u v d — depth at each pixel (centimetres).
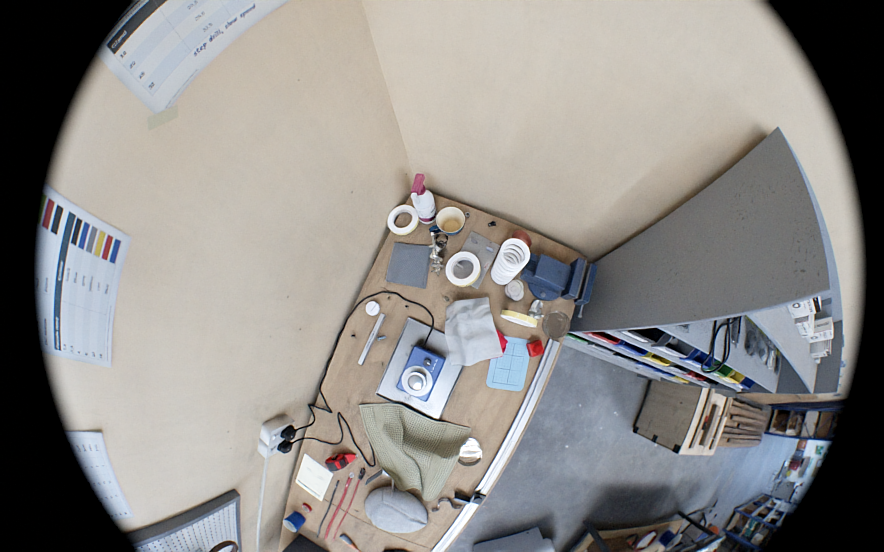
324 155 46.1
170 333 20.6
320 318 70.1
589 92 33.4
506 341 75.4
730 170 22.1
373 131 58.2
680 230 39.2
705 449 72.2
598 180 54.2
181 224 20.1
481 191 86.9
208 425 28.8
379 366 78.7
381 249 88.8
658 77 21.5
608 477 128.3
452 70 42.2
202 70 11.8
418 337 80.2
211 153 21.0
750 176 16.5
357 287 88.1
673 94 22.1
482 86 43.9
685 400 96.8
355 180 61.5
